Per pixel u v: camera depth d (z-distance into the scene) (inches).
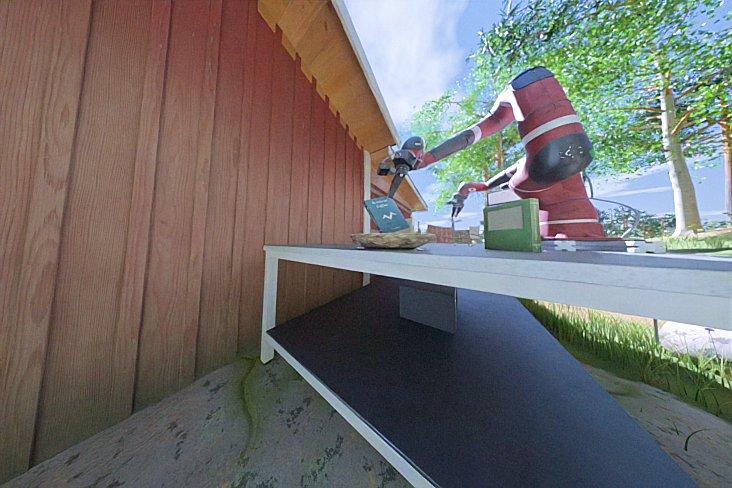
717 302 5.54
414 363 20.94
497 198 45.65
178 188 24.10
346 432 18.41
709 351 26.84
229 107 29.79
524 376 19.03
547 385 17.85
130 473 15.08
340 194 57.41
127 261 20.00
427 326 30.07
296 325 30.13
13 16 15.31
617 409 15.33
